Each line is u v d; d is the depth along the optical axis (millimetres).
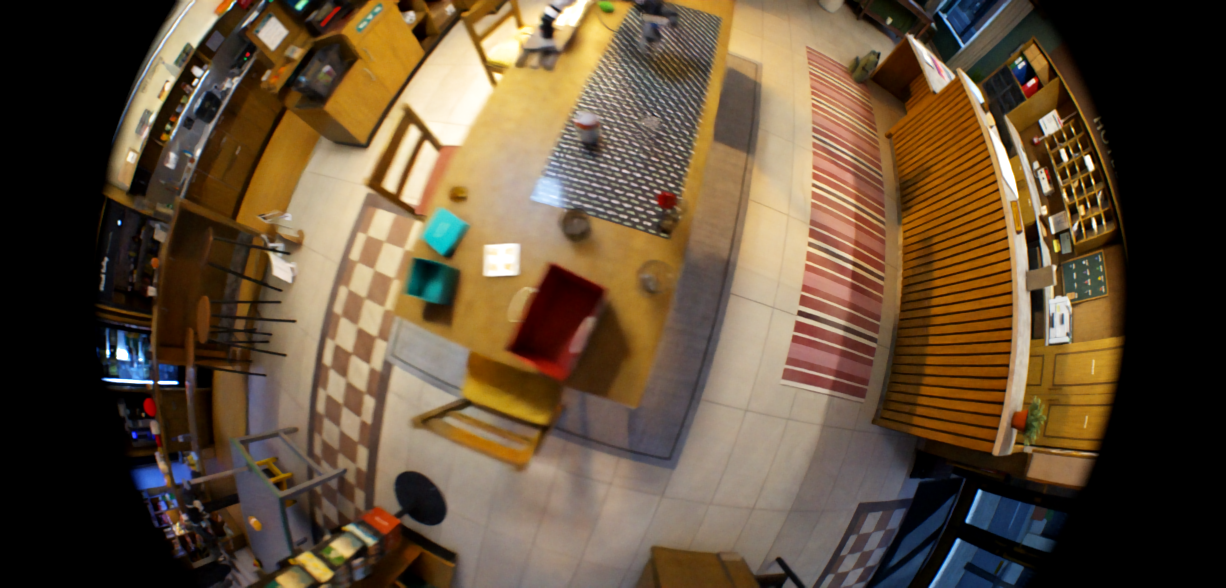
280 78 1000
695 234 1751
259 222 1793
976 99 810
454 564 1267
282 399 1529
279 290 1650
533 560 1416
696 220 1765
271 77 961
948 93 1068
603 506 1496
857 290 1702
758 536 1439
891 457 1495
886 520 1388
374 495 1450
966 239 1034
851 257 1739
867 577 1274
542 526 1466
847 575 1306
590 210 973
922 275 1410
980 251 914
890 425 1334
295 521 1308
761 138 1881
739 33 2090
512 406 1130
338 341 1629
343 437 1513
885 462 1491
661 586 1063
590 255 950
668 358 1637
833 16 2280
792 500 1479
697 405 1594
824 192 1815
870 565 1303
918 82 1653
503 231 962
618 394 883
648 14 869
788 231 1767
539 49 1067
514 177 994
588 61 1089
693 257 1728
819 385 1602
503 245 945
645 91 1059
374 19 1245
